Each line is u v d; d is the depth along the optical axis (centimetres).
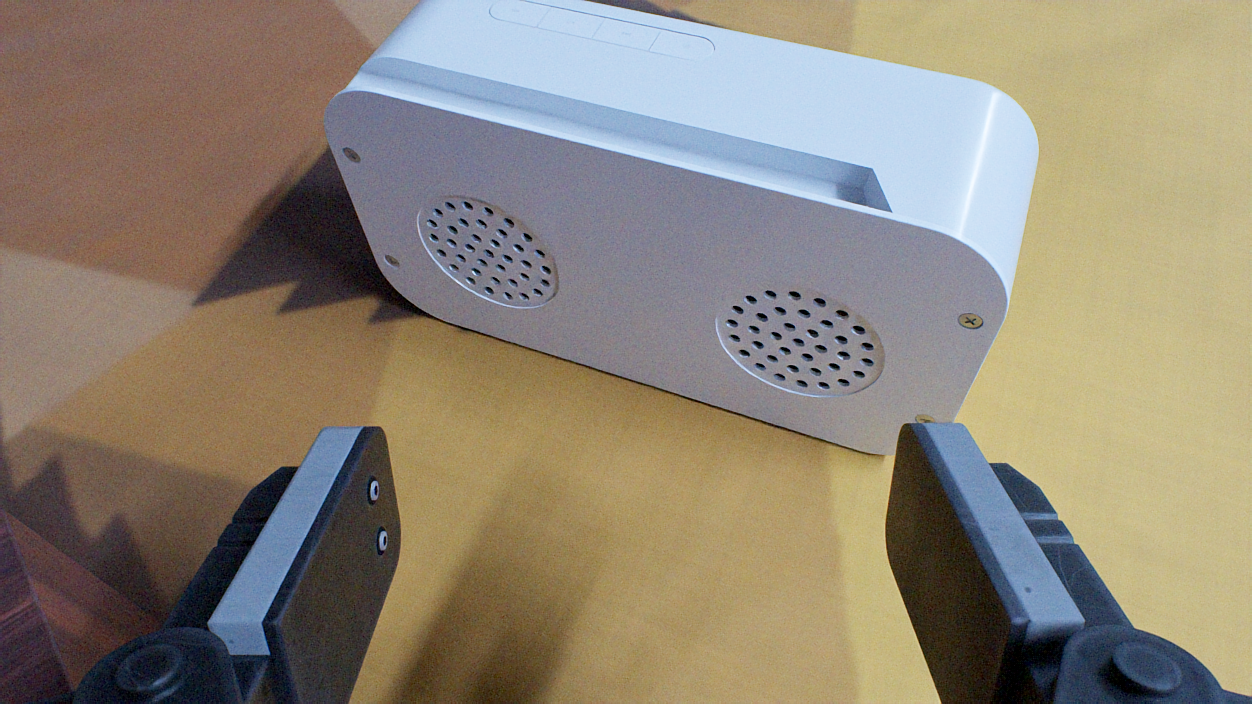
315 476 10.2
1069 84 28.7
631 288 19.5
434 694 18.4
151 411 22.7
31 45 32.3
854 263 16.3
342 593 9.9
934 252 15.4
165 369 23.5
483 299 22.3
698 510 20.5
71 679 12.6
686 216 17.1
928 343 17.2
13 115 30.0
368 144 19.1
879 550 19.8
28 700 12.4
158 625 18.3
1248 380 22.0
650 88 17.4
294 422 22.4
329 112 18.8
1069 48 29.8
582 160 16.9
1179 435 21.2
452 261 21.5
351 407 22.6
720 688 18.2
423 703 18.3
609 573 19.7
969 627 9.0
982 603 8.7
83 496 21.4
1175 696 7.1
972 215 15.3
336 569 9.7
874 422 20.0
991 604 8.5
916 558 10.8
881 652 18.5
